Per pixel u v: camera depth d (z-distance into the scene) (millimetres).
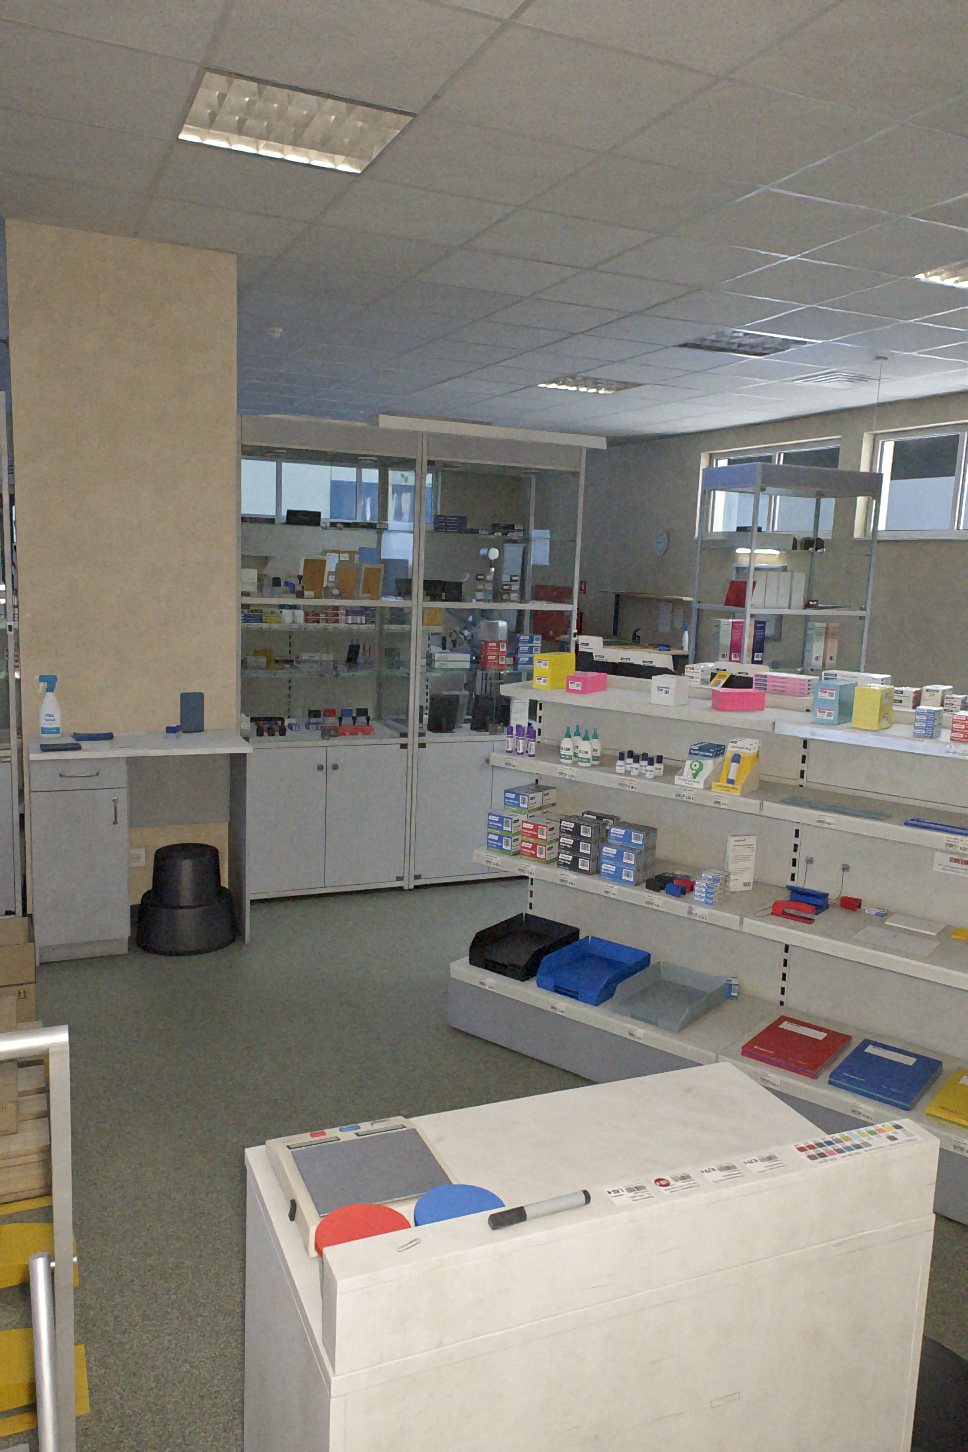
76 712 4684
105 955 4501
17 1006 3627
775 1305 1474
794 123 3046
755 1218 1434
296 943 4735
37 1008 3982
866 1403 1580
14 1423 2132
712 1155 1698
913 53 2618
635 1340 1384
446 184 3656
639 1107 1836
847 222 3886
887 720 3204
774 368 6770
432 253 4496
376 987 4294
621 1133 1751
